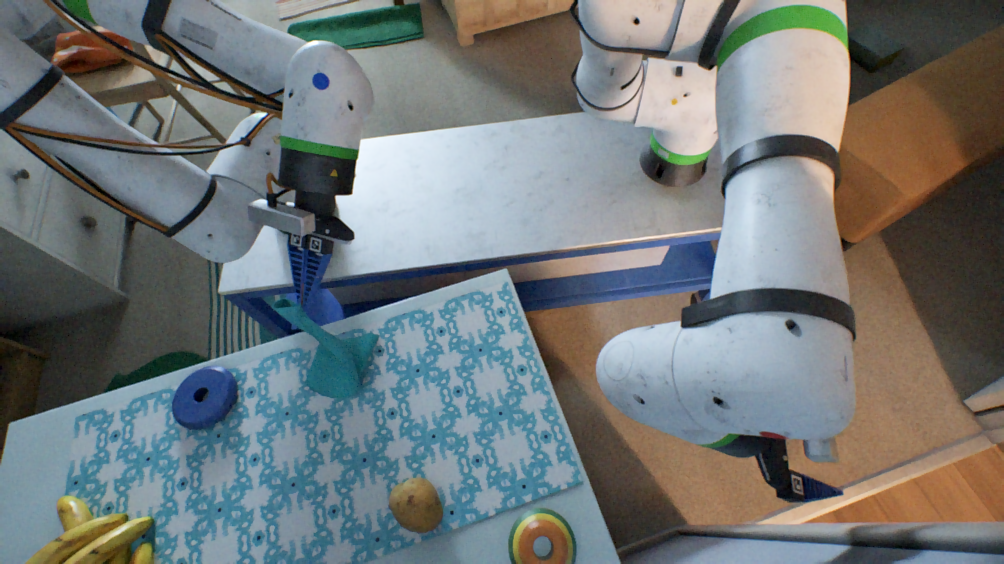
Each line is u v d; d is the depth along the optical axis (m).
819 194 0.400
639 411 0.456
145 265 1.787
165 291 1.723
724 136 0.478
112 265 1.682
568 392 1.448
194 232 0.782
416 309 0.938
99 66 1.649
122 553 0.730
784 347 0.342
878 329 1.486
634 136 1.154
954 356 1.429
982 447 1.299
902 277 1.568
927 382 1.396
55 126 0.622
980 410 1.343
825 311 0.347
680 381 0.402
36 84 0.595
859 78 2.045
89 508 0.790
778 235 0.382
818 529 0.617
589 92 0.848
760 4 0.488
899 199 1.324
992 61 1.506
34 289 1.526
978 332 1.461
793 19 0.459
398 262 1.015
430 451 0.801
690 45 0.542
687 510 1.270
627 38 0.566
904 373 1.414
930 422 1.342
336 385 0.866
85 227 1.609
